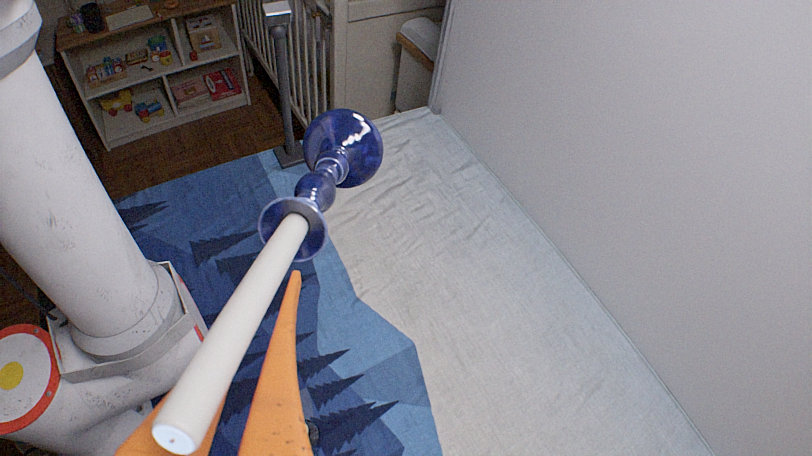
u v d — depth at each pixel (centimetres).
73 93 173.0
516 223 85.2
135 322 35.3
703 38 44.0
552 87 69.4
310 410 59.5
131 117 203.3
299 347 65.0
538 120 75.2
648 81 53.3
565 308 74.8
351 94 141.0
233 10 182.1
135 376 37.9
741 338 51.7
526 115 77.5
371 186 86.5
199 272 70.3
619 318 73.3
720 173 48.4
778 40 36.3
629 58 54.5
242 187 82.4
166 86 191.3
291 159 86.8
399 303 71.7
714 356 56.7
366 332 67.9
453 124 100.1
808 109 36.0
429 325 69.9
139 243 72.0
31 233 24.2
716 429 59.1
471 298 73.9
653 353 68.1
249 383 60.6
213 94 213.9
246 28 210.9
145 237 72.9
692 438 61.8
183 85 213.8
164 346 38.1
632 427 62.5
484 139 91.6
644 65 52.9
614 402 64.9
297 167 87.2
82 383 35.8
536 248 82.1
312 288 71.4
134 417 48.0
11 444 113.4
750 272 48.2
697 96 47.7
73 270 28.0
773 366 47.8
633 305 69.3
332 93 136.3
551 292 76.5
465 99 92.4
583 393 65.5
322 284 72.1
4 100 19.2
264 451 13.1
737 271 50.0
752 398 51.8
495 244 81.5
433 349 67.5
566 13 60.9
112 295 31.9
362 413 60.2
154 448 12.6
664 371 66.8
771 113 39.9
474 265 78.0
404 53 124.7
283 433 13.7
